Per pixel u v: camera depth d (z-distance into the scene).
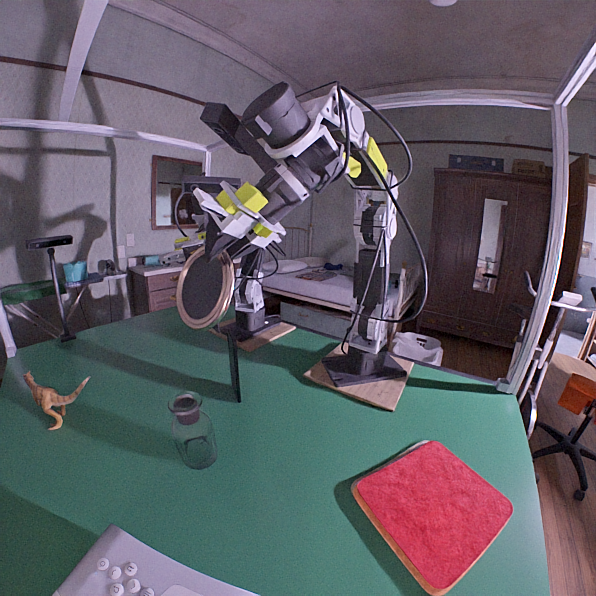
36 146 0.981
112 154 1.501
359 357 0.559
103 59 1.089
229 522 0.231
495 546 0.161
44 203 1.168
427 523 0.216
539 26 0.822
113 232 1.706
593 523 0.409
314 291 2.636
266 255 3.403
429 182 2.828
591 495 0.535
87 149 1.316
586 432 0.936
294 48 2.038
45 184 1.133
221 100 2.165
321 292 2.583
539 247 1.783
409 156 0.266
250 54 2.099
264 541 0.211
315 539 0.216
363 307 0.548
